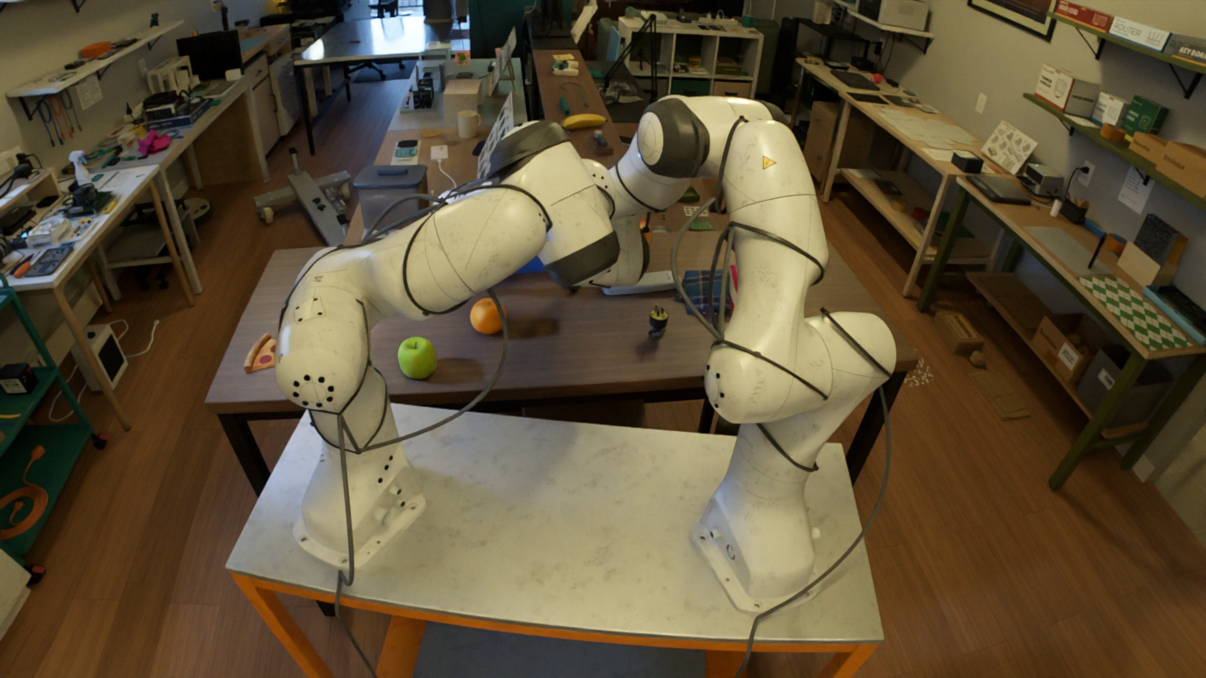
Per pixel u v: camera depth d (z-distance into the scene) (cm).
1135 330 180.6
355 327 70.9
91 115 264.1
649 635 81.4
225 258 317.2
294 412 119.4
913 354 136.8
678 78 523.2
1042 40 261.8
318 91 539.1
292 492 94.3
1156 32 174.7
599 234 77.7
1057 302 277.2
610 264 79.6
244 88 340.5
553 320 138.8
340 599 83.6
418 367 118.3
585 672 141.8
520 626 82.8
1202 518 207.4
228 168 385.3
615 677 141.2
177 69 337.0
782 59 501.4
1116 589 183.2
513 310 140.8
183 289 274.4
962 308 319.6
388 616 173.4
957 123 340.8
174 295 288.7
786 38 489.7
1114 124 217.7
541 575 87.0
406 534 90.5
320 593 83.2
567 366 127.3
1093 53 231.7
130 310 277.0
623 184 96.4
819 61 421.0
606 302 145.1
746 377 67.1
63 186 223.8
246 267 311.1
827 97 463.3
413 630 156.4
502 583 85.6
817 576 87.7
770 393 67.6
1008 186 261.0
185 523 188.6
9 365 169.4
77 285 258.6
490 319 128.9
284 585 83.3
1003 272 305.1
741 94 503.9
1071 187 260.0
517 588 85.1
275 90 420.3
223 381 117.0
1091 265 209.9
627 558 90.1
